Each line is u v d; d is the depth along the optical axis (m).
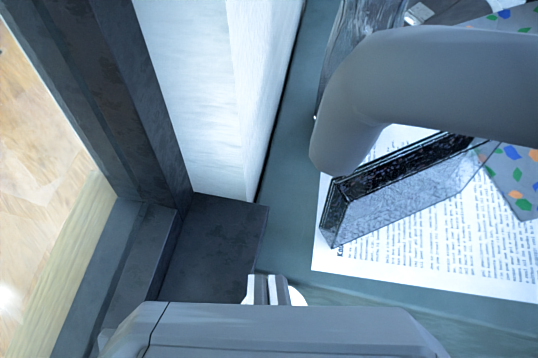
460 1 0.521
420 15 0.519
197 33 0.253
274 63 0.441
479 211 0.398
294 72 0.549
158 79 0.306
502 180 0.405
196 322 0.133
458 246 0.387
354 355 0.111
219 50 0.259
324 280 0.406
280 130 0.508
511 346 0.406
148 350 0.125
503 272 0.365
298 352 0.116
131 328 0.133
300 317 0.129
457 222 0.399
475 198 0.405
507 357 0.441
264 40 0.359
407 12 0.533
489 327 0.350
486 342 0.420
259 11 0.317
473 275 0.371
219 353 0.119
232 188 0.417
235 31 0.257
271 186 0.473
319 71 0.539
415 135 0.458
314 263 0.417
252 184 0.446
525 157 0.411
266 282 0.194
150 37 0.270
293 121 0.510
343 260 0.410
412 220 0.412
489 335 0.399
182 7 0.239
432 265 0.385
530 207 0.384
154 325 0.134
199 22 0.244
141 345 0.128
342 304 0.469
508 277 0.362
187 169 0.414
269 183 0.475
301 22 0.596
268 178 0.479
